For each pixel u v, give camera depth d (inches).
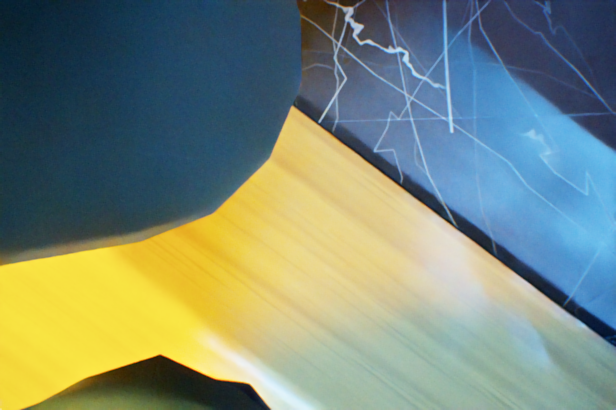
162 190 2.94
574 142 6.27
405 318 5.94
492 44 6.13
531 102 6.22
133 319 5.27
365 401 5.44
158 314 5.22
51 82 2.73
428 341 5.92
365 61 6.37
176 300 5.23
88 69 2.73
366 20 6.26
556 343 6.46
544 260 6.66
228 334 5.26
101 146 2.80
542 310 6.58
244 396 3.03
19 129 2.75
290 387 5.27
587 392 6.34
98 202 2.90
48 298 5.35
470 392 5.85
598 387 6.42
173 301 5.22
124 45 2.74
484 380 5.96
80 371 5.51
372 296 5.91
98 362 5.45
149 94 2.78
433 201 6.67
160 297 5.21
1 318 5.49
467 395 5.83
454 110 6.37
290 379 5.28
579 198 6.41
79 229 2.98
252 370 5.24
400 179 6.66
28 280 5.33
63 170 2.82
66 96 2.74
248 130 2.98
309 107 6.60
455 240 6.56
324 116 6.60
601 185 6.34
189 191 2.99
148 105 2.79
